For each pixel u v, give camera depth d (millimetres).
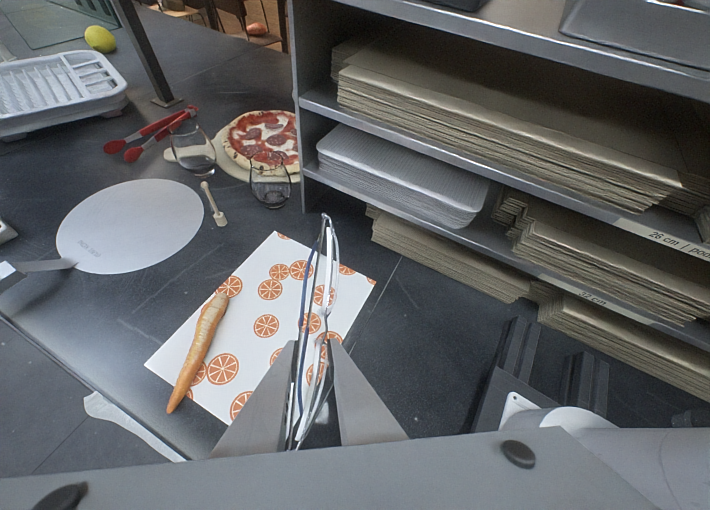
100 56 763
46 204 546
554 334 483
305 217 589
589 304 452
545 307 492
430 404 400
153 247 510
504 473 53
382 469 53
